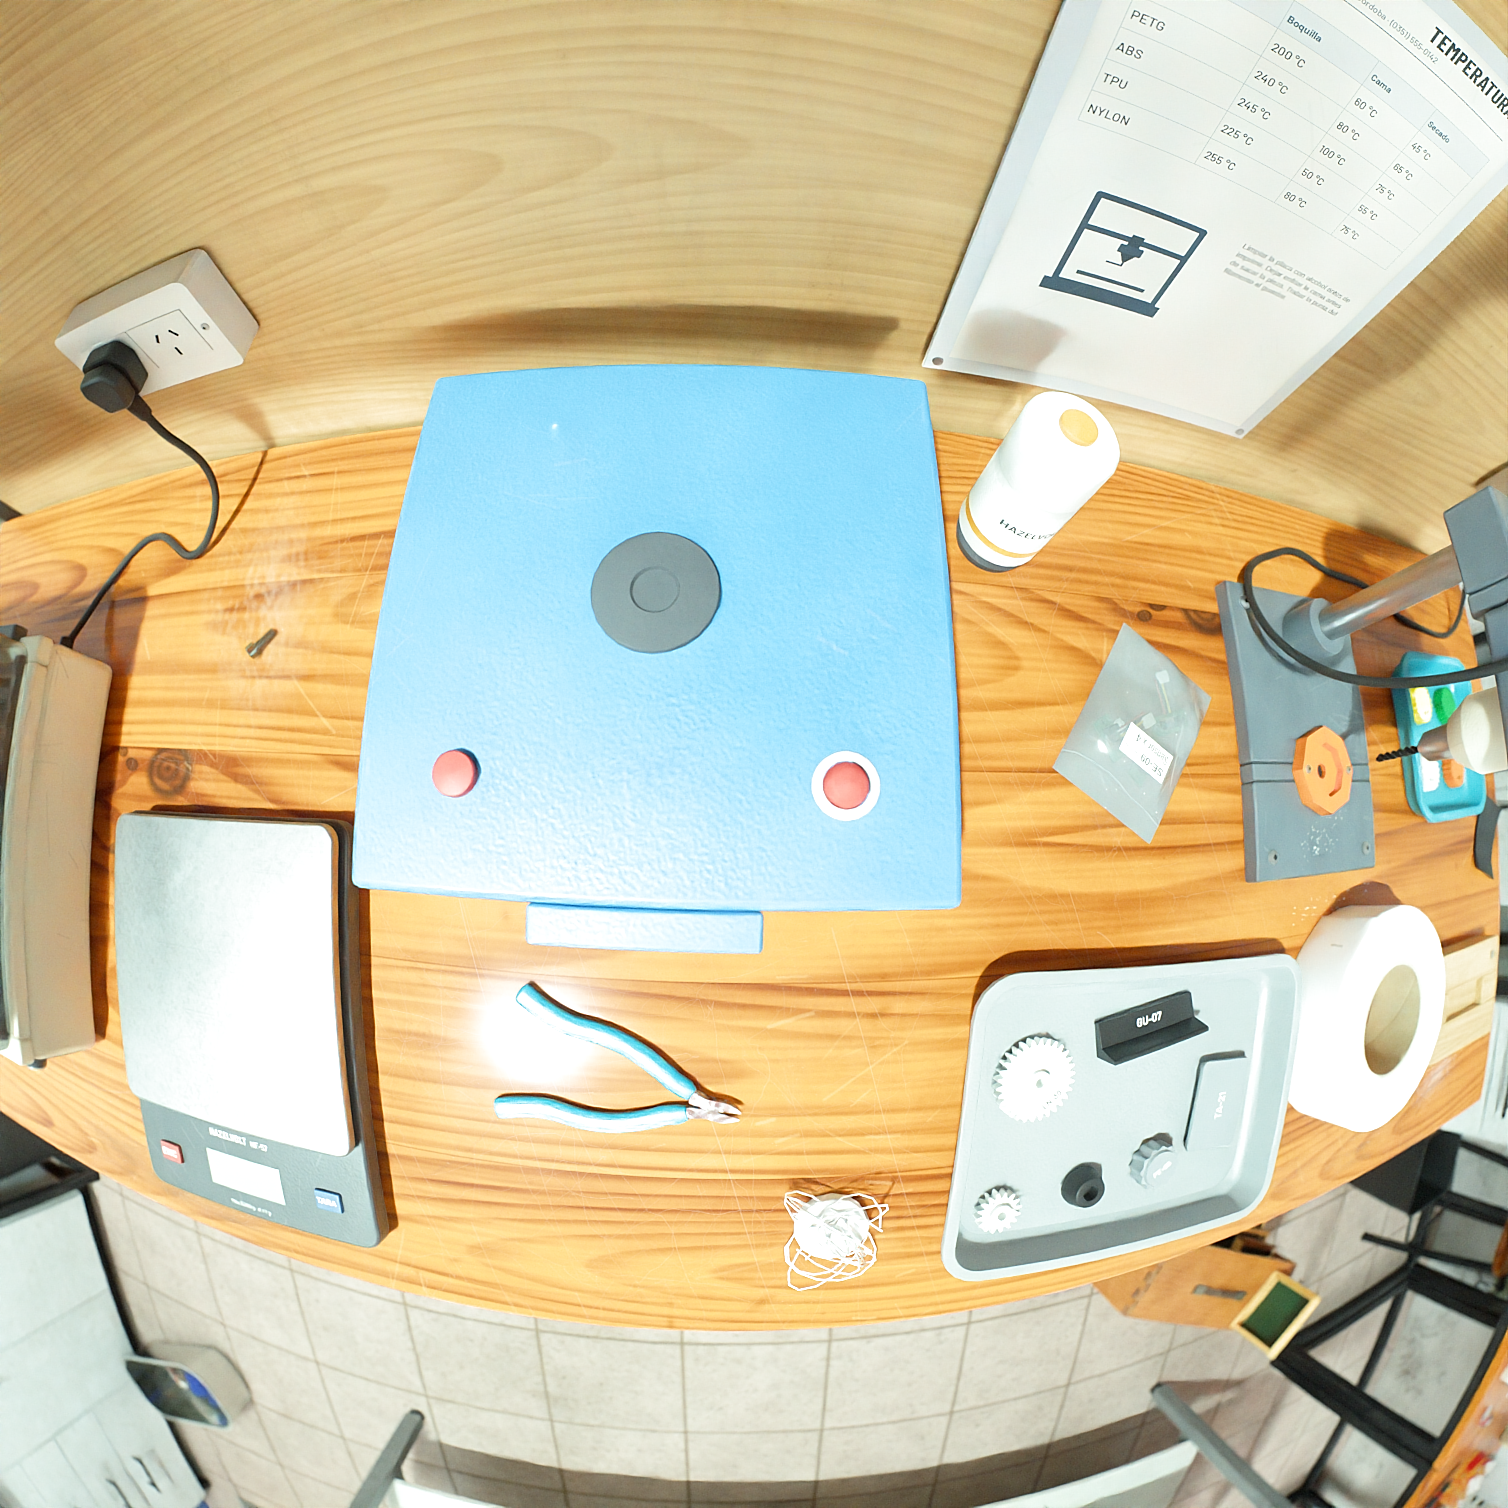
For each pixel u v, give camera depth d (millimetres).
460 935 322
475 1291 282
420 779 243
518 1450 890
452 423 272
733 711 254
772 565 265
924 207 228
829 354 334
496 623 256
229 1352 859
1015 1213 297
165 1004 272
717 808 247
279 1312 915
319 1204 265
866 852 247
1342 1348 950
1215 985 333
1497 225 106
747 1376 976
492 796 243
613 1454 908
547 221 236
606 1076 313
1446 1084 324
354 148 172
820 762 252
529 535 263
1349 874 353
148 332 207
